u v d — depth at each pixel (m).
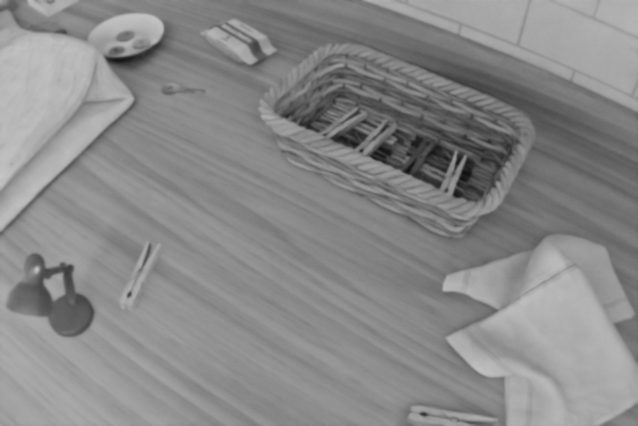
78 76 0.610
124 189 0.603
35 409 0.441
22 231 0.561
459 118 0.632
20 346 0.478
